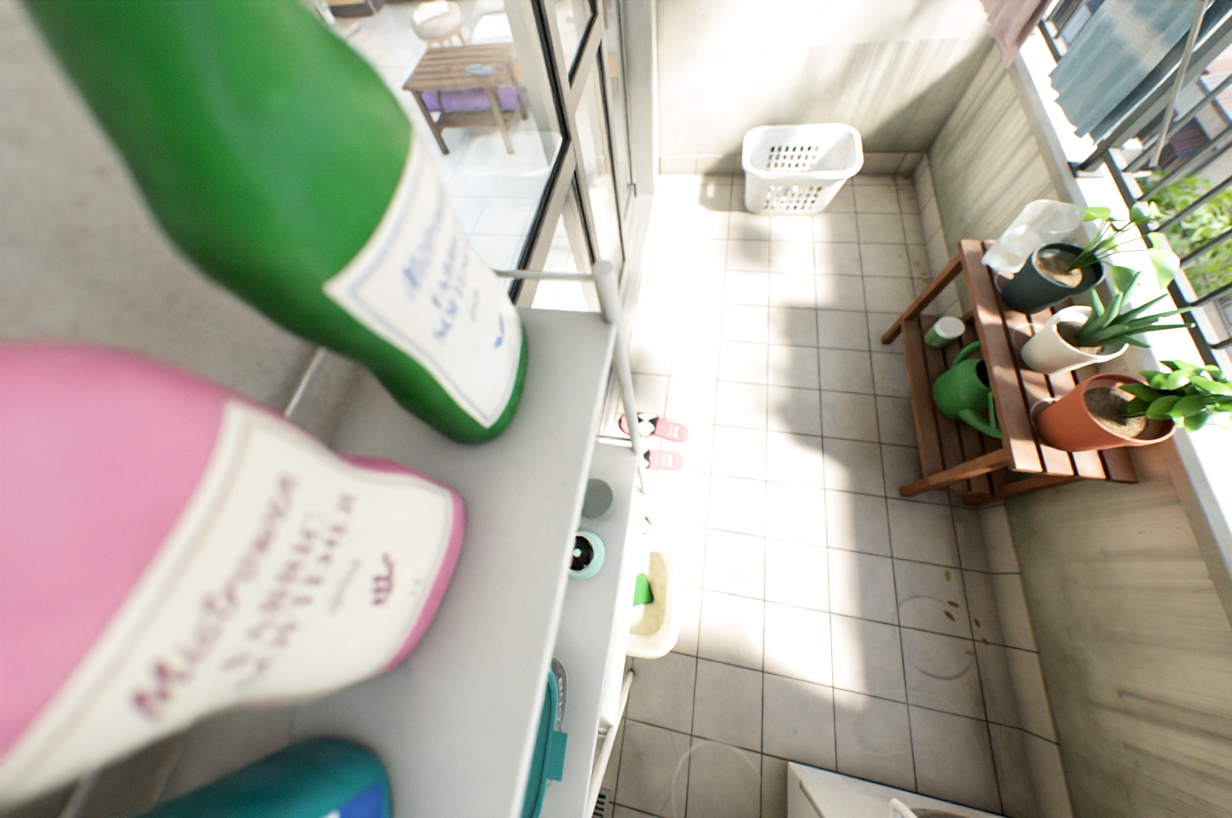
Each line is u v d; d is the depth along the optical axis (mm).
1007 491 1111
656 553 1318
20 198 152
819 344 1577
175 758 223
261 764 172
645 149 1847
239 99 100
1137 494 841
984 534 1225
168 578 97
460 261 196
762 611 1218
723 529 1332
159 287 194
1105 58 895
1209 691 700
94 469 84
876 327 1577
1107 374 796
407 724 205
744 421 1482
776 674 1148
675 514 1372
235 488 110
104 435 86
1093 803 859
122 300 182
